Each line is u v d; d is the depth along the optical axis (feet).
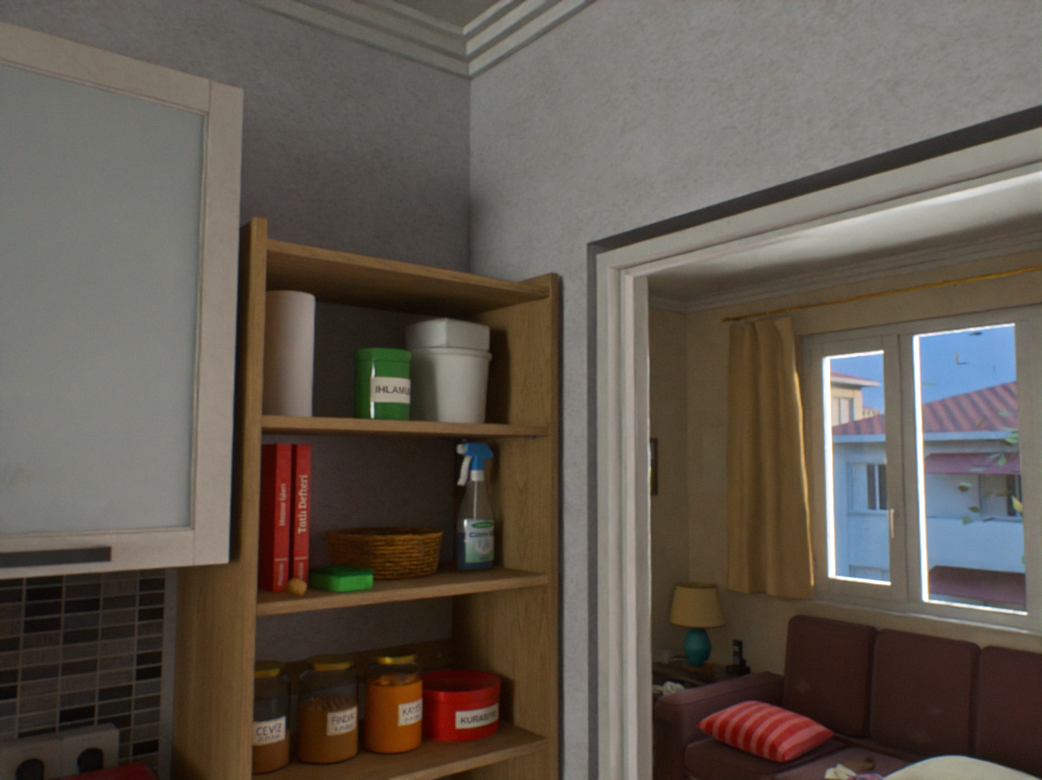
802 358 14.231
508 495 5.556
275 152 5.416
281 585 4.449
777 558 13.829
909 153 3.731
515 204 5.879
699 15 4.621
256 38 5.386
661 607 15.301
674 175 4.704
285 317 4.644
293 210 5.467
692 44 4.650
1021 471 11.460
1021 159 3.289
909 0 3.663
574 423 5.261
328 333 5.563
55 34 4.666
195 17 5.153
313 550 5.403
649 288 15.143
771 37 4.232
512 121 5.961
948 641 11.657
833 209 3.937
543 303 5.372
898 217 10.773
